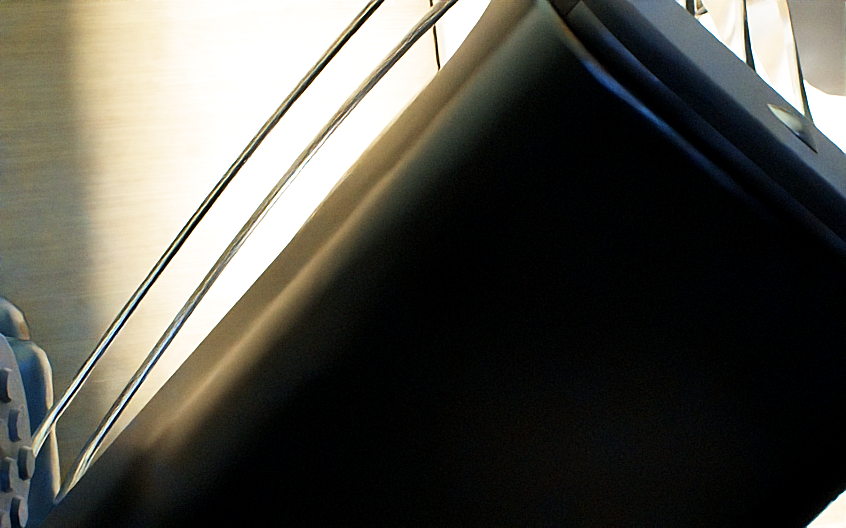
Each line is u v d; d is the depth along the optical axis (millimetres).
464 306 80
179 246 203
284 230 424
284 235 424
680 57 76
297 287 86
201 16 416
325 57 196
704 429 84
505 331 81
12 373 111
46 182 396
